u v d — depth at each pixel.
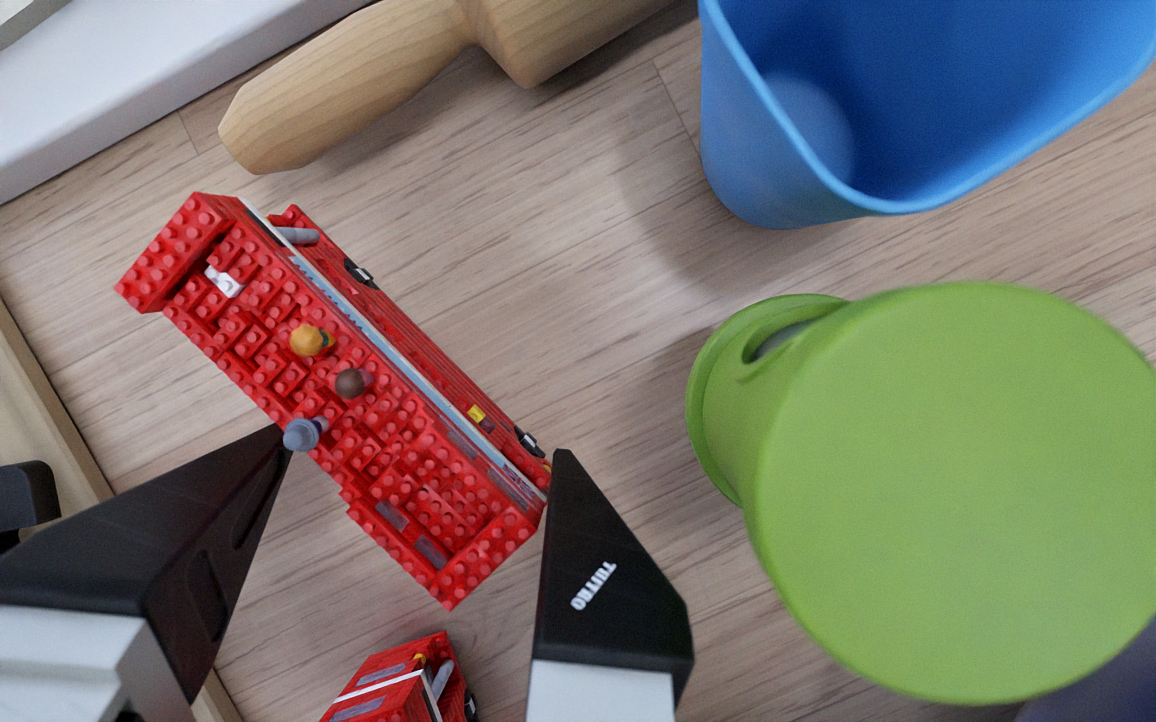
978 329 0.076
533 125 0.208
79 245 0.219
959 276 0.201
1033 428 0.077
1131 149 0.196
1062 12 0.119
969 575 0.078
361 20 0.171
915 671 0.079
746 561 0.208
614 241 0.207
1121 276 0.198
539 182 0.208
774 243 0.204
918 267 0.202
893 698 0.206
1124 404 0.076
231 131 0.176
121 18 0.195
